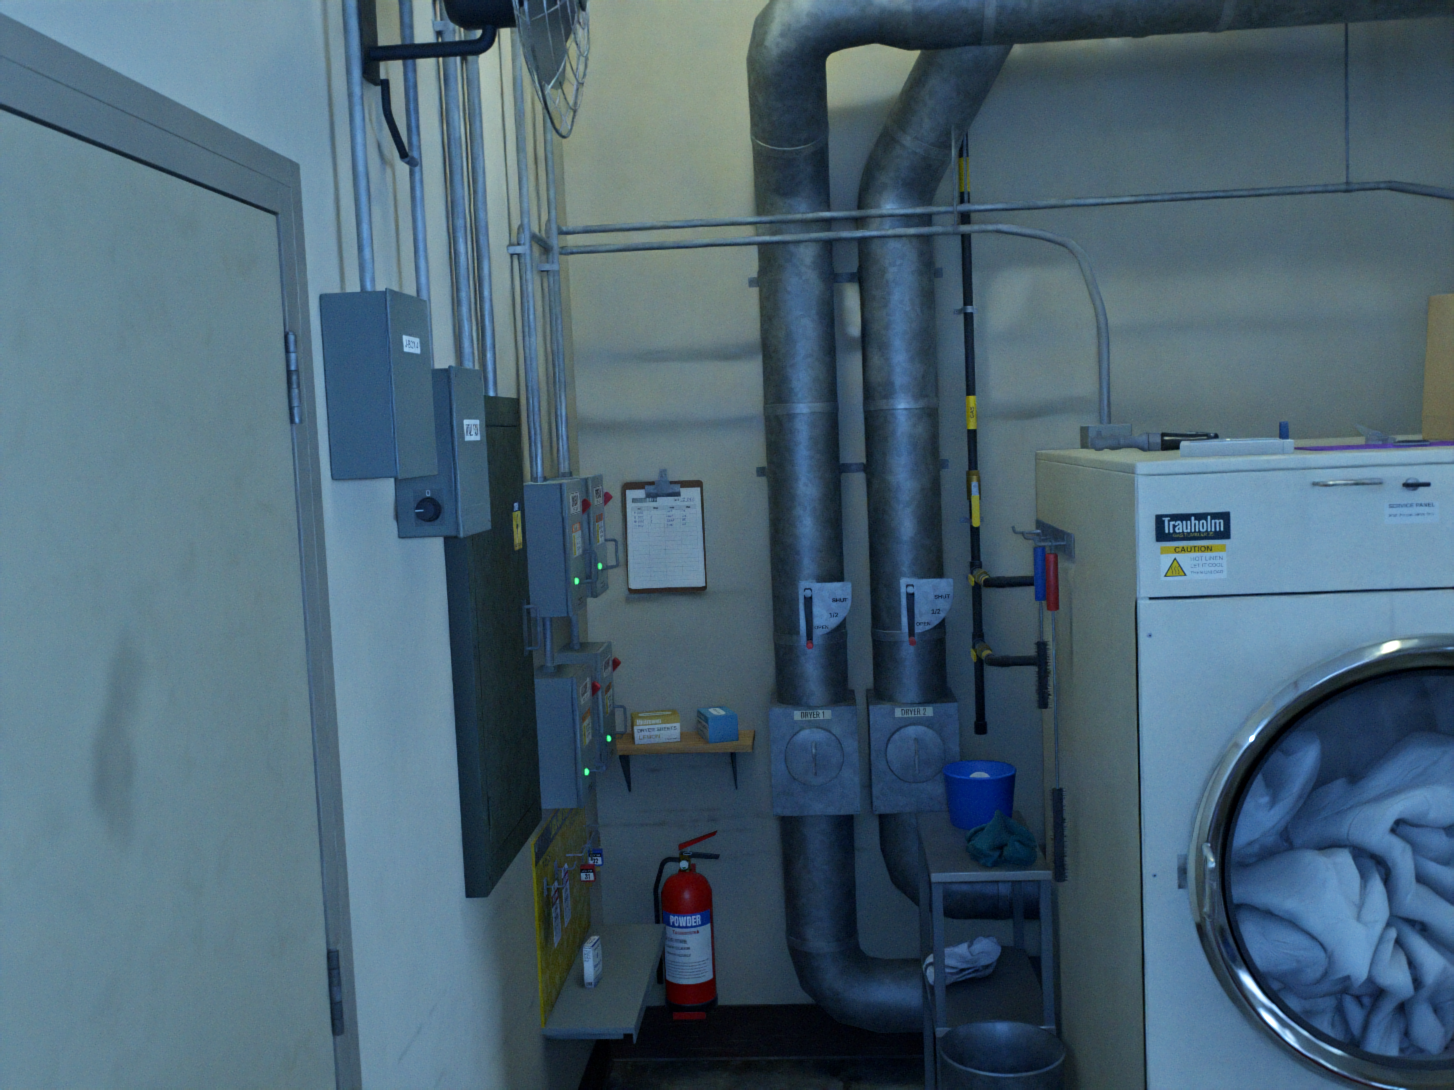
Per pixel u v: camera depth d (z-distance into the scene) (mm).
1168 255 3801
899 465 3668
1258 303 3795
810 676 3733
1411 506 2228
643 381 3927
